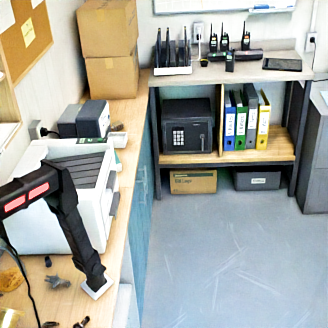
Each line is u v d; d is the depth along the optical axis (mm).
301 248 2311
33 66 1590
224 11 2491
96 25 2086
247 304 2018
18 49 1445
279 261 2241
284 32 2543
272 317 1947
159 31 2384
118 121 2002
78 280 1196
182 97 2821
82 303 1125
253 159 2556
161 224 2566
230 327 1917
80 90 2345
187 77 2303
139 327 1788
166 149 2610
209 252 2334
